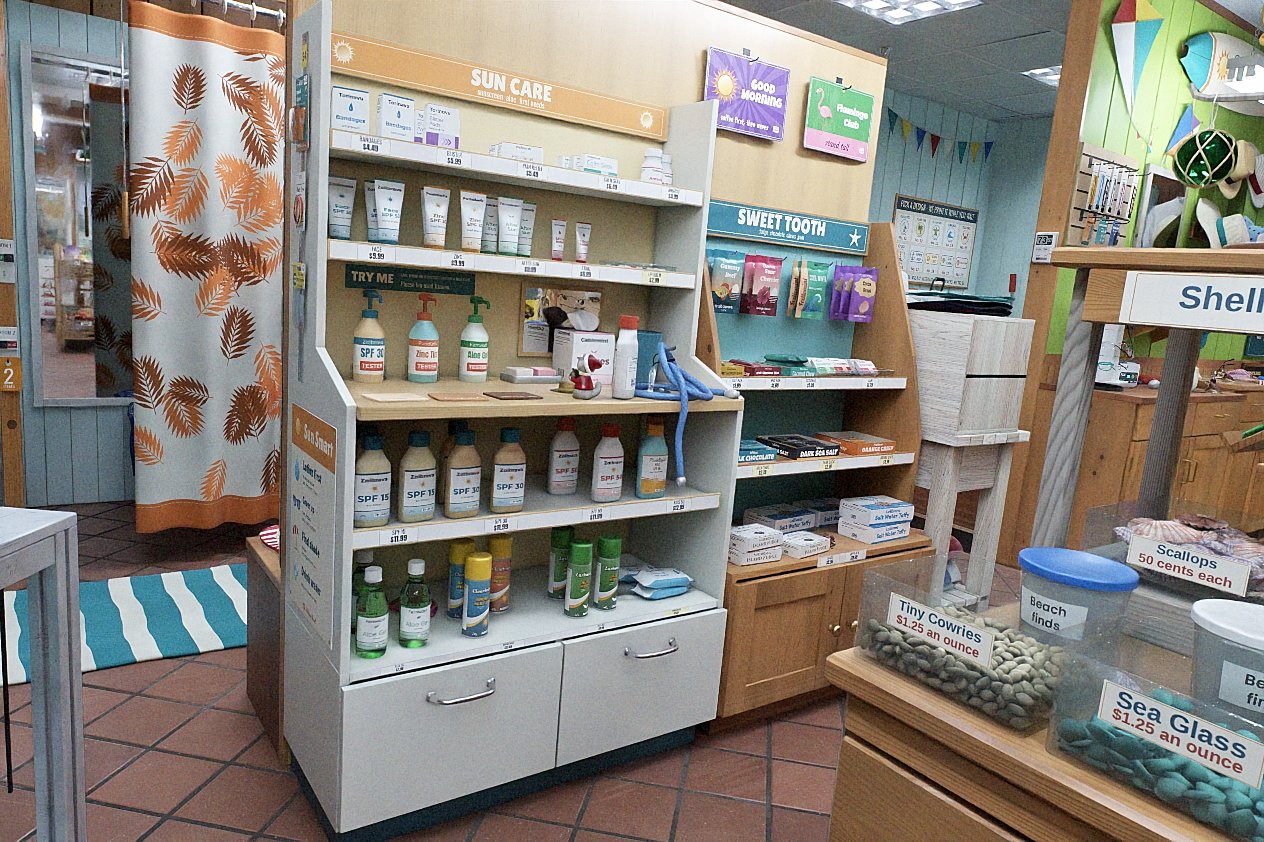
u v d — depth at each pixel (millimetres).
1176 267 794
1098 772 623
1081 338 897
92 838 1648
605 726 1916
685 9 2179
